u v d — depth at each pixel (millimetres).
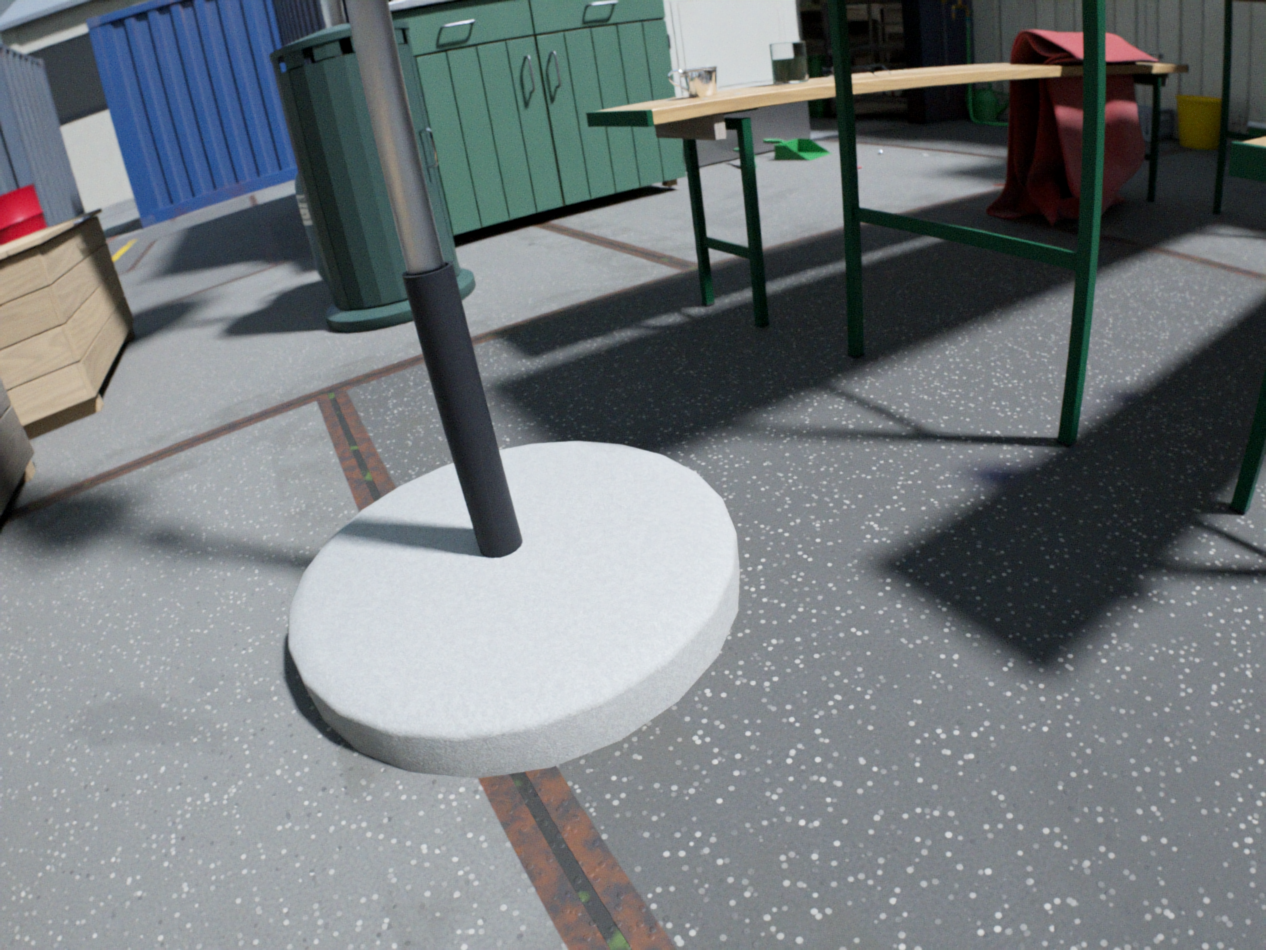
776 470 1056
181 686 809
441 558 850
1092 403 1086
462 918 533
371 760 690
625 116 1301
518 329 1764
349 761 691
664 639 697
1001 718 625
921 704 659
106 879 566
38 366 1659
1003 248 980
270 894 558
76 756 712
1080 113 1886
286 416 1520
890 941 469
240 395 1695
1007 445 1020
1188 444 943
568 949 502
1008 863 501
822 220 2315
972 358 1286
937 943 460
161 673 833
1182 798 505
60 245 1770
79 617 960
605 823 601
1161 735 564
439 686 668
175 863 586
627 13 2675
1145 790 522
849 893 510
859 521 922
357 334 1959
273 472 1290
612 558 807
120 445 1553
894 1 4787
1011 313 1448
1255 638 624
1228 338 1221
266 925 530
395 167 636
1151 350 1219
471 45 2503
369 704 666
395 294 1957
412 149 637
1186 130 3143
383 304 1960
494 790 645
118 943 506
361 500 1152
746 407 1239
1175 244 1758
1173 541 778
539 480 975
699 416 1235
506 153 2671
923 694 669
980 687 661
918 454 1036
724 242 1562
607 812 611
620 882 549
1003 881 489
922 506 928
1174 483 873
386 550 880
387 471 1226
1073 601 733
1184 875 448
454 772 660
